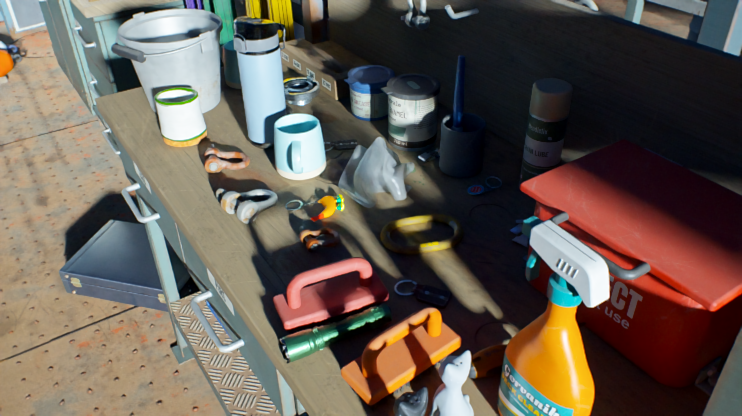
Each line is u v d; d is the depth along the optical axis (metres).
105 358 1.964
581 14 1.027
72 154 3.006
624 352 0.811
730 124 0.878
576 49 1.059
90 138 3.132
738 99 0.857
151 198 1.344
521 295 0.916
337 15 1.692
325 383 0.793
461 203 1.108
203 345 1.732
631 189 0.835
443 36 1.343
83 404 1.824
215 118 1.394
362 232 1.046
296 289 0.829
